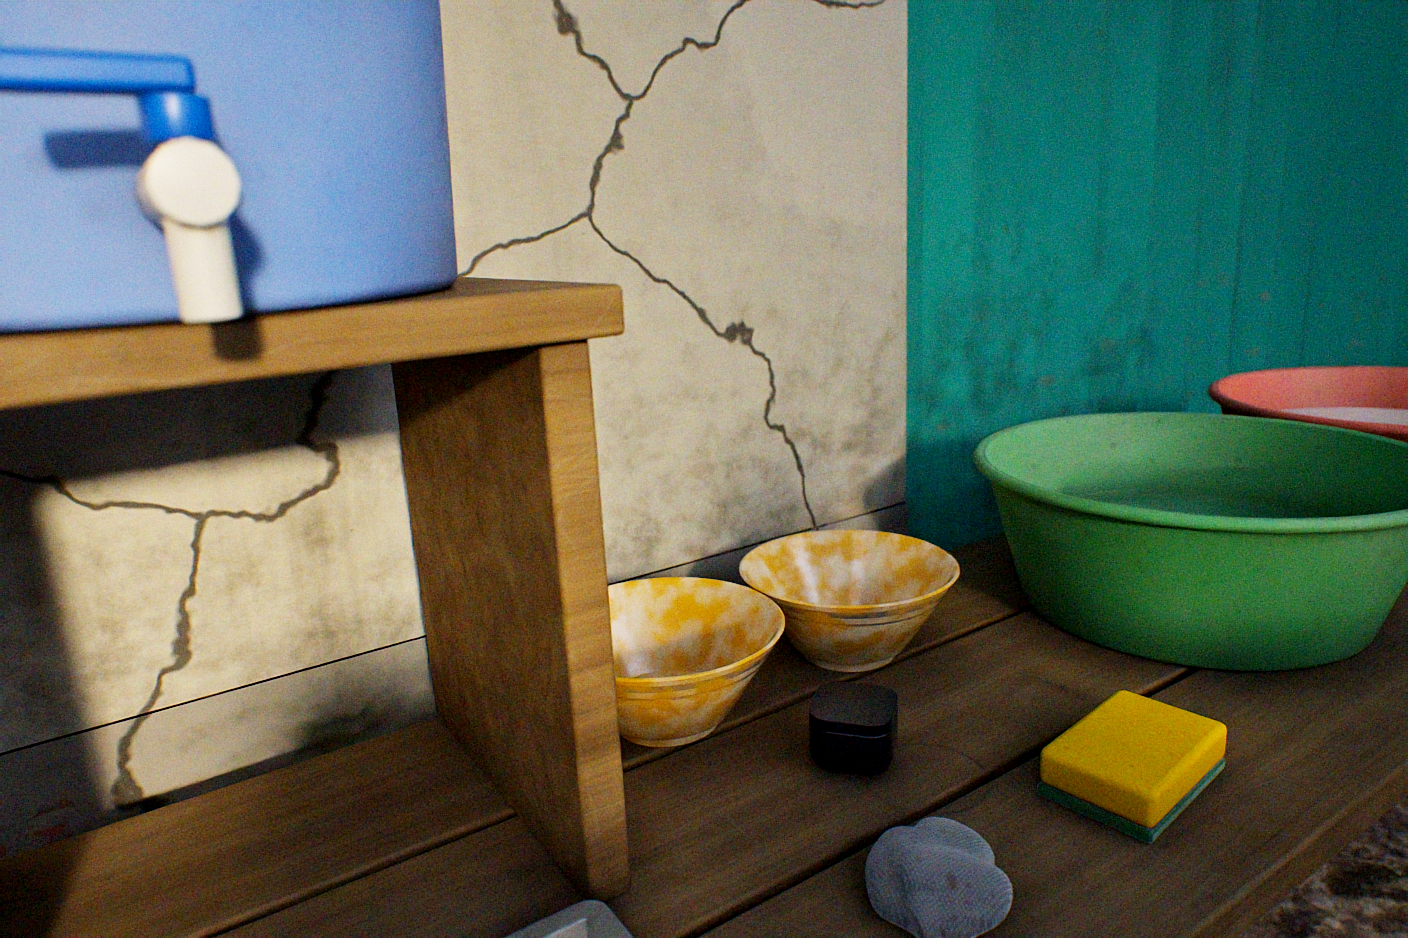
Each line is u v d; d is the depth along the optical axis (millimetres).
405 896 478
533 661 468
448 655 600
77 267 287
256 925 463
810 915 450
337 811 552
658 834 516
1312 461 819
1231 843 484
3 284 283
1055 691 646
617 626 677
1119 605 673
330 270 332
